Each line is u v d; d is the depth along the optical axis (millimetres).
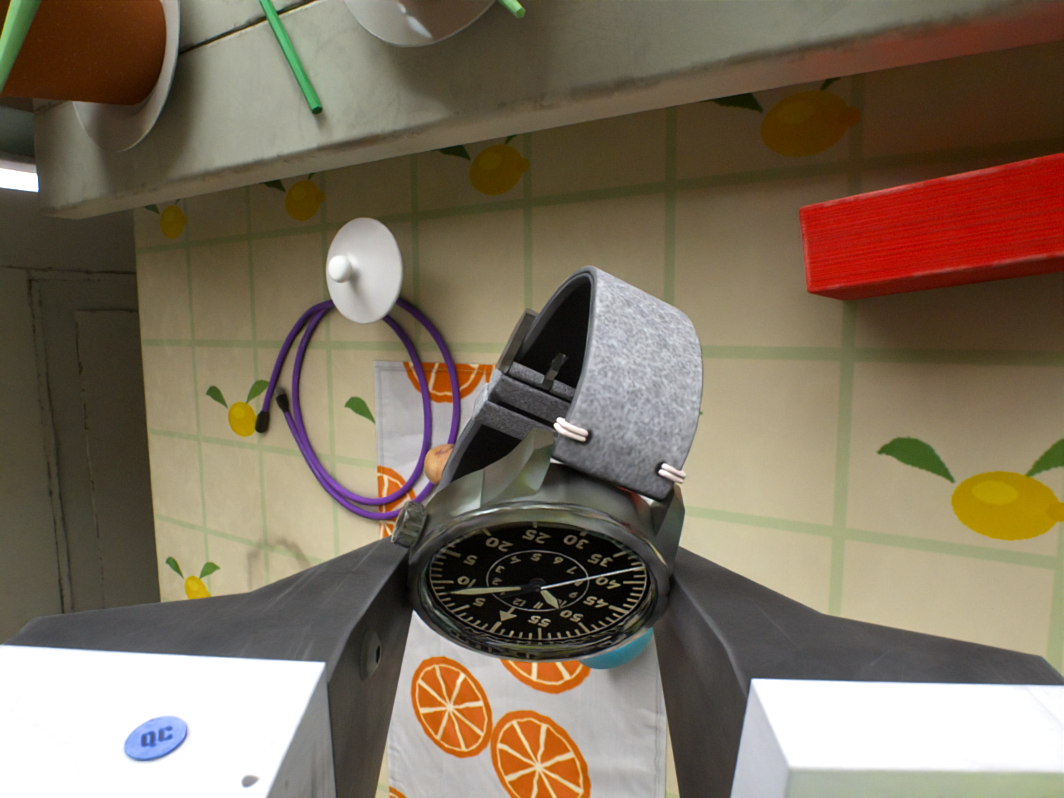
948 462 363
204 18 479
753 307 410
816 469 400
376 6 373
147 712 60
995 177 240
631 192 445
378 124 400
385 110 396
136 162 544
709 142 414
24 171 828
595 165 457
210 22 476
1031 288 335
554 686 517
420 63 379
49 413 896
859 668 73
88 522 951
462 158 515
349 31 405
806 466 403
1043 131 326
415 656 595
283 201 629
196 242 710
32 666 65
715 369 427
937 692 66
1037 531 344
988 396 350
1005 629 356
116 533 976
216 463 730
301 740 60
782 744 59
